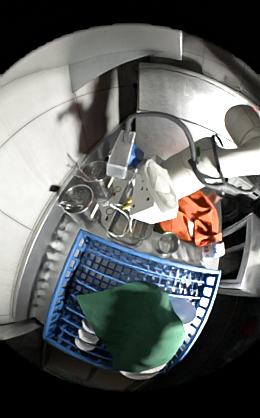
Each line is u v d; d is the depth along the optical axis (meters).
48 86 0.127
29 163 0.217
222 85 0.126
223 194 0.447
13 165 0.169
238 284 0.290
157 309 0.219
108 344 0.183
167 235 0.383
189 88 0.201
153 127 0.399
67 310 0.275
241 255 1.088
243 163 0.083
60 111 0.226
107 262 0.391
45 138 0.233
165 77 0.195
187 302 0.271
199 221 0.432
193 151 0.123
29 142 0.188
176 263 0.298
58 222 0.391
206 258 0.387
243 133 0.069
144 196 0.218
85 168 0.426
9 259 0.190
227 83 0.297
